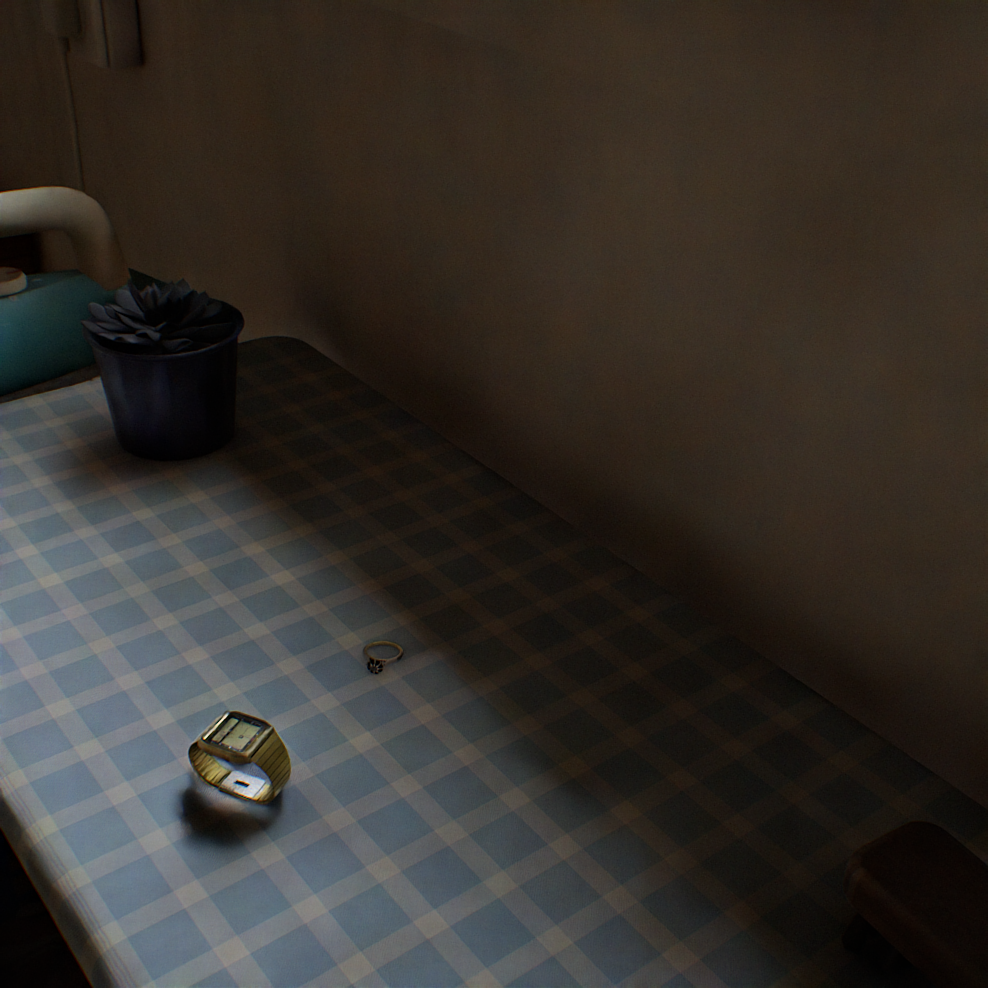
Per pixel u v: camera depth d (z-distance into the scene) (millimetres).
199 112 1085
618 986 492
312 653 659
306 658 656
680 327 691
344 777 583
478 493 800
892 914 478
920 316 566
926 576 607
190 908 518
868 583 637
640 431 743
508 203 780
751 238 632
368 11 839
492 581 719
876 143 558
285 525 762
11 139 1505
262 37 961
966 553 584
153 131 1173
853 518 632
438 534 758
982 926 469
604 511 794
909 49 532
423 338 905
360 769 588
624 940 510
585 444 790
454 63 782
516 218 778
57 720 611
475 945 506
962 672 607
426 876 535
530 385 818
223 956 499
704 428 699
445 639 672
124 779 579
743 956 506
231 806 566
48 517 762
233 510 774
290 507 779
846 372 609
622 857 547
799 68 579
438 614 691
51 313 929
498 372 842
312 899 523
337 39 879
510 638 675
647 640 677
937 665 618
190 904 520
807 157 590
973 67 512
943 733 627
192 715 616
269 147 1004
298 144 966
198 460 825
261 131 1006
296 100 948
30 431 851
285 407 891
